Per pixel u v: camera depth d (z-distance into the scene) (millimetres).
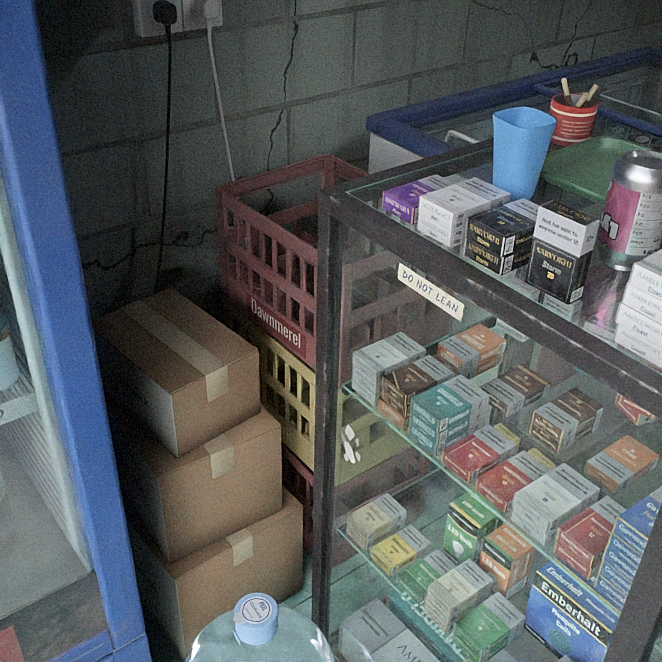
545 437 1070
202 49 1587
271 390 1875
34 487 1448
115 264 1698
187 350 1438
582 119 1114
